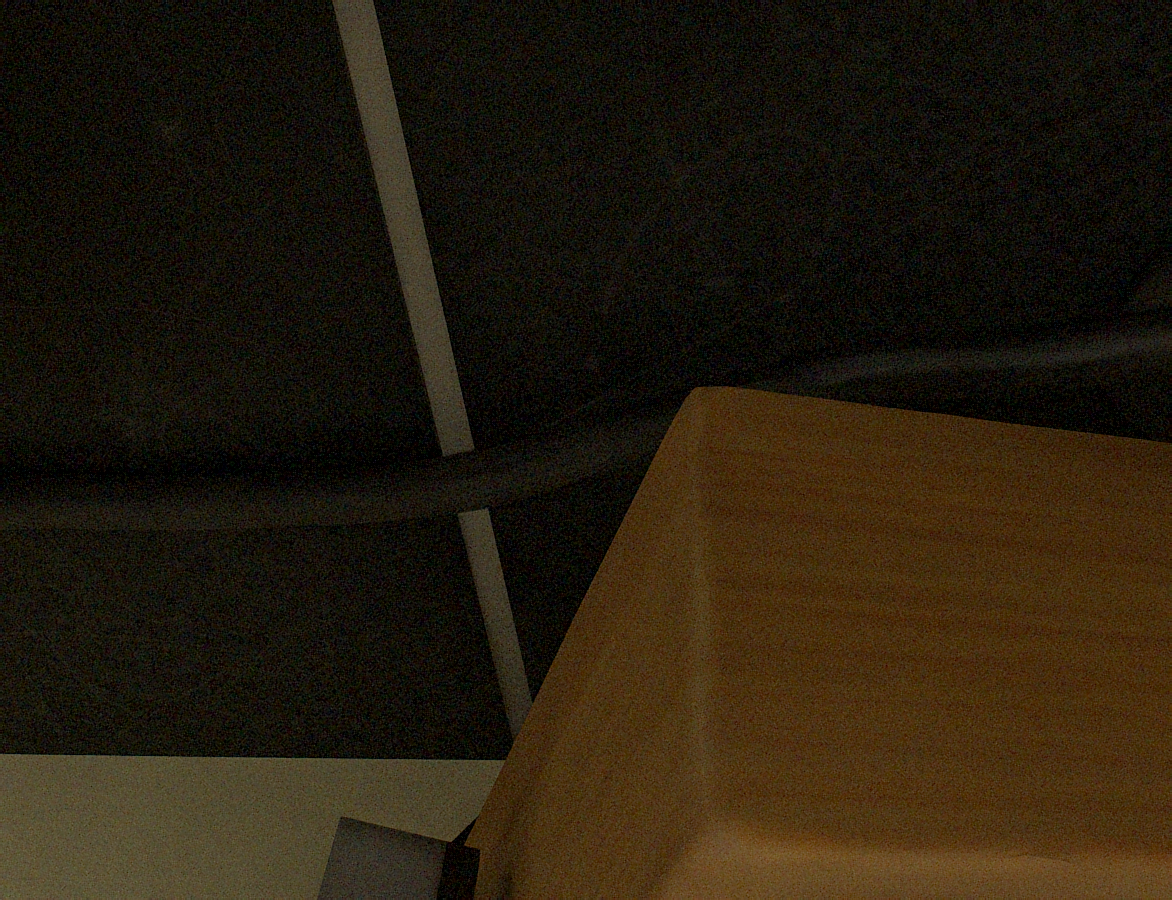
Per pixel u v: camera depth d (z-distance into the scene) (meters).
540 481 0.189
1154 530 0.083
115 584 0.223
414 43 0.164
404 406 0.196
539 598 0.217
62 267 0.187
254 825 0.238
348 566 0.216
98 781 0.246
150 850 0.237
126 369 0.196
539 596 0.217
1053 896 0.057
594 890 0.064
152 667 0.234
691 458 0.078
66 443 0.206
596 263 0.180
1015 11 0.156
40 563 0.221
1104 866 0.056
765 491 0.075
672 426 0.085
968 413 0.189
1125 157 0.165
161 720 0.242
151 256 0.185
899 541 0.074
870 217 0.173
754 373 0.179
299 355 0.192
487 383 0.193
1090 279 0.175
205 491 0.202
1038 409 0.188
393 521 0.210
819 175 0.170
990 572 0.074
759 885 0.053
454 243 0.180
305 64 0.166
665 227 0.176
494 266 0.181
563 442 0.187
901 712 0.061
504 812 0.095
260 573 0.219
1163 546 0.081
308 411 0.198
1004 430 0.090
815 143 0.167
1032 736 0.062
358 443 0.201
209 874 0.233
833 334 0.183
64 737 0.247
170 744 0.246
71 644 0.232
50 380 0.199
